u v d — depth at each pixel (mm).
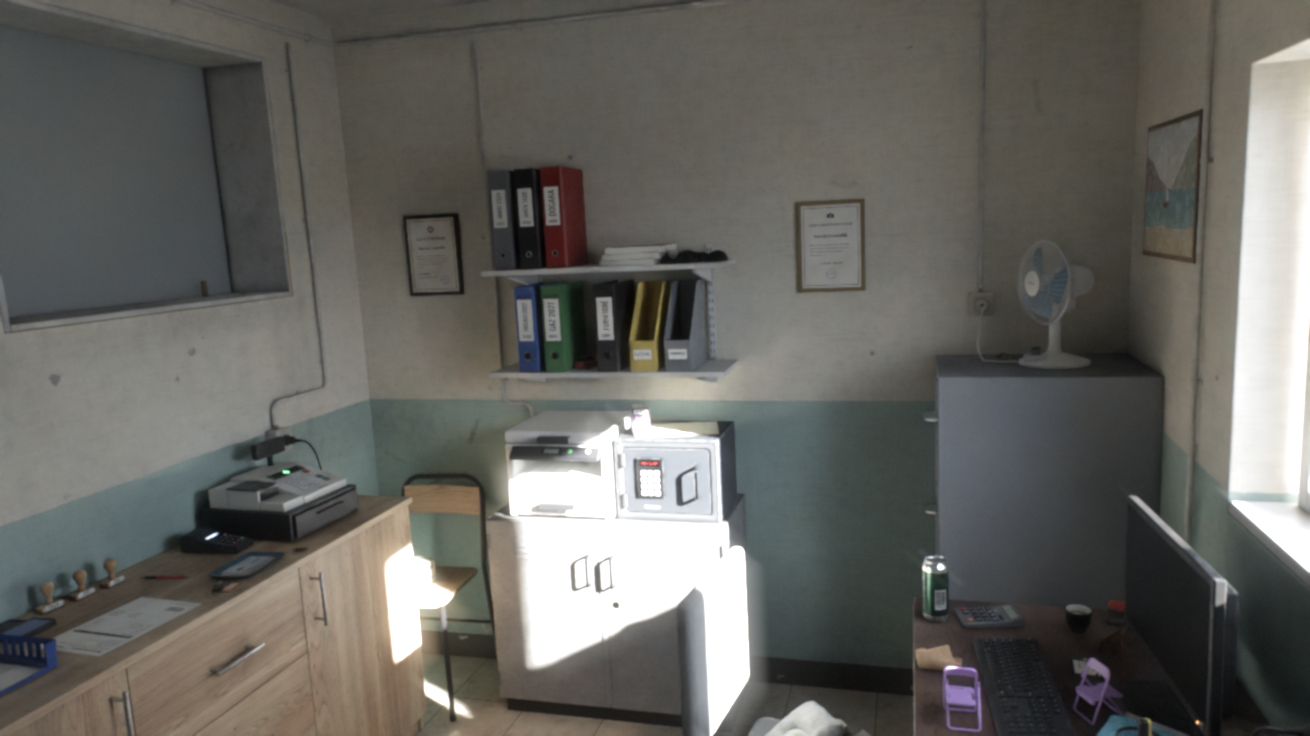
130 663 2122
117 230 3006
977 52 3069
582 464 3465
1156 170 2667
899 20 3116
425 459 3889
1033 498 2792
